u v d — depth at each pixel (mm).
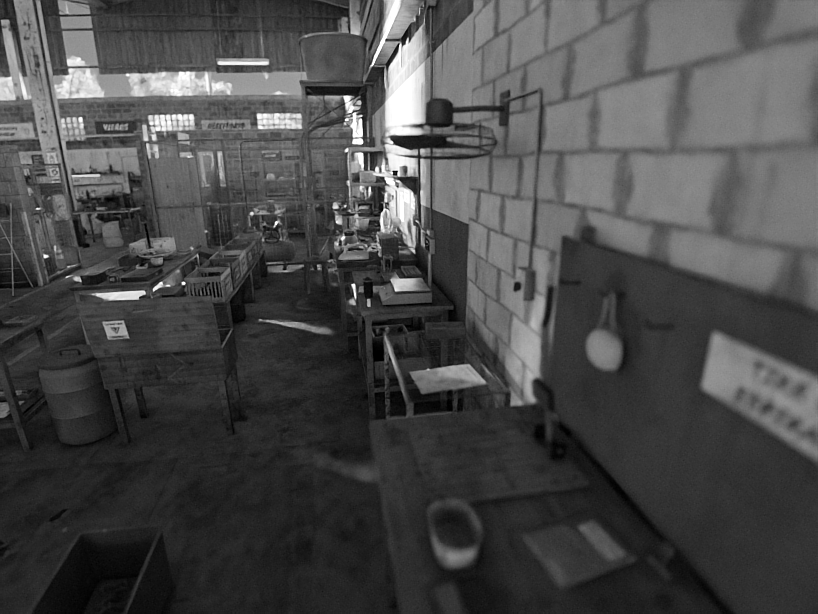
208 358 2721
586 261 1262
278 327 4835
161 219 6758
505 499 1154
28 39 10331
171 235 6855
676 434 949
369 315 2847
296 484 2447
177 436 2881
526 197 1784
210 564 1934
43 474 2491
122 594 1724
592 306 1246
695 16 898
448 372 2029
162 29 14711
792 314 680
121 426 2749
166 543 2041
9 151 6007
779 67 733
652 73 1040
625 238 1193
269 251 7309
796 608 683
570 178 1447
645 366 1040
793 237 737
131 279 3826
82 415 2716
